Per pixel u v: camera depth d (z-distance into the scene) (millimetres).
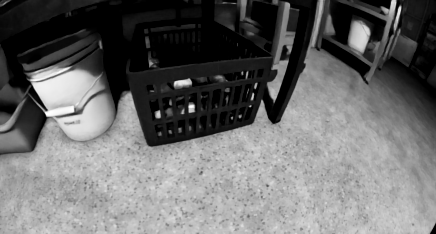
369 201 138
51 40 271
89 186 291
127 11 2846
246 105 391
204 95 492
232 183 307
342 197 193
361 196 164
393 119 308
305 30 265
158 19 1767
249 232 206
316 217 185
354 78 657
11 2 121
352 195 182
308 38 277
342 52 1093
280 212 226
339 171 255
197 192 296
